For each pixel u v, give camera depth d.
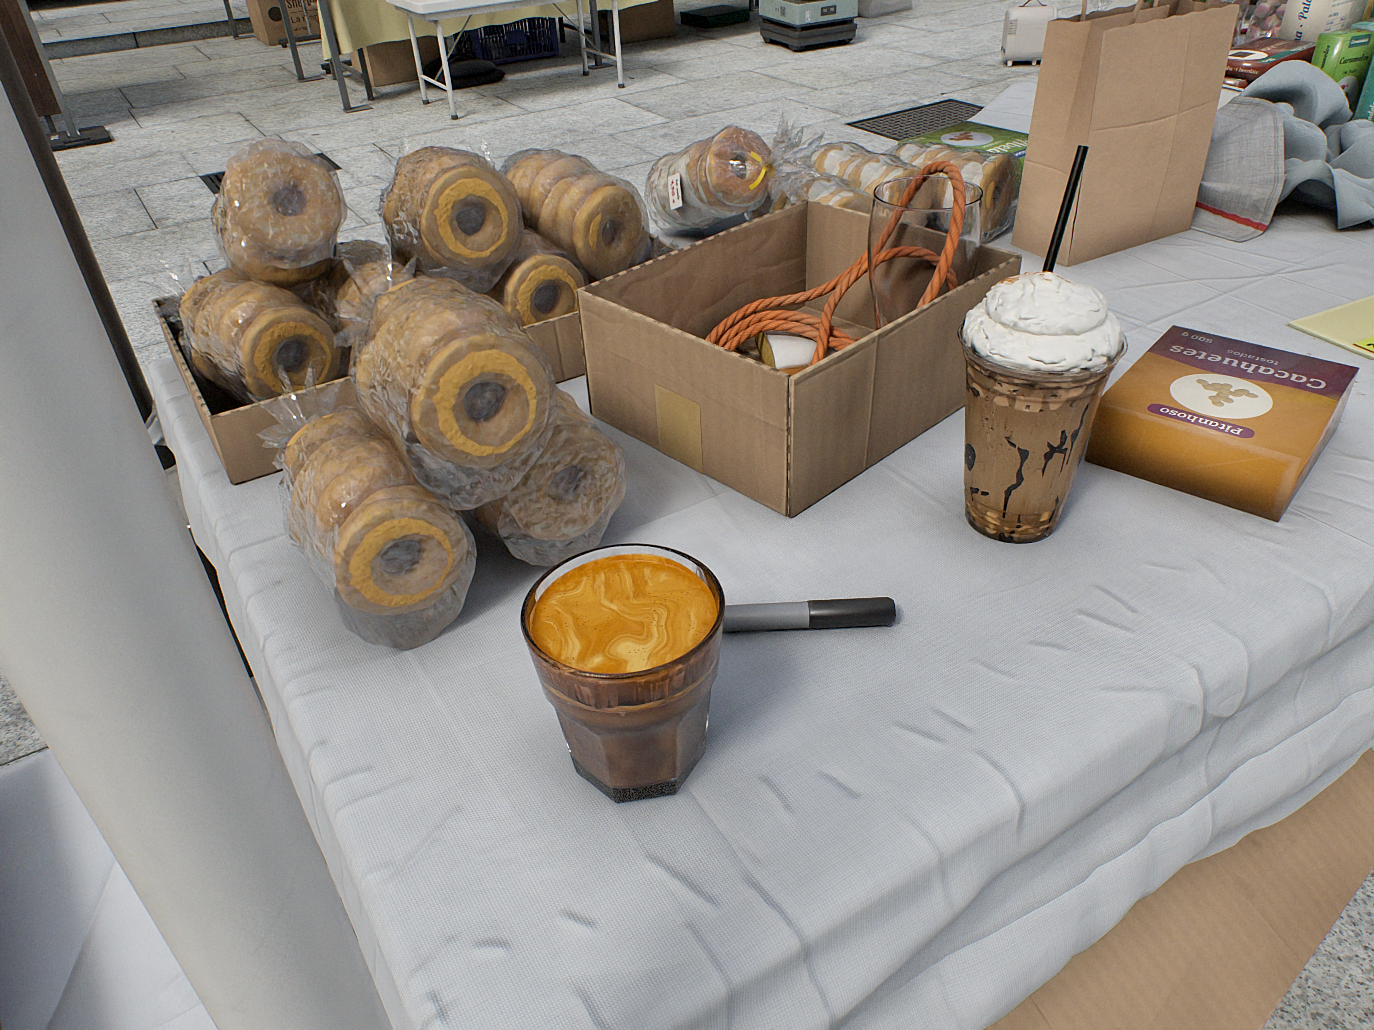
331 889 0.216
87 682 0.152
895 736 0.533
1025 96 1.606
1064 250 1.030
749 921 0.450
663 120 4.535
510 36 5.619
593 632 0.467
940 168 0.761
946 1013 0.545
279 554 0.693
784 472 0.679
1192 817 0.616
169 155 4.428
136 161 4.371
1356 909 1.262
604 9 5.980
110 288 3.173
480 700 0.569
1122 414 0.703
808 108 4.585
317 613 0.639
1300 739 0.659
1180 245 1.066
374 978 0.486
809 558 0.661
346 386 0.776
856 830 0.486
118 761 0.162
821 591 0.633
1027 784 0.507
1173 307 0.944
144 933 0.591
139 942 0.587
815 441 0.680
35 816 0.666
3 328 0.126
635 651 0.455
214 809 0.175
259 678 0.679
